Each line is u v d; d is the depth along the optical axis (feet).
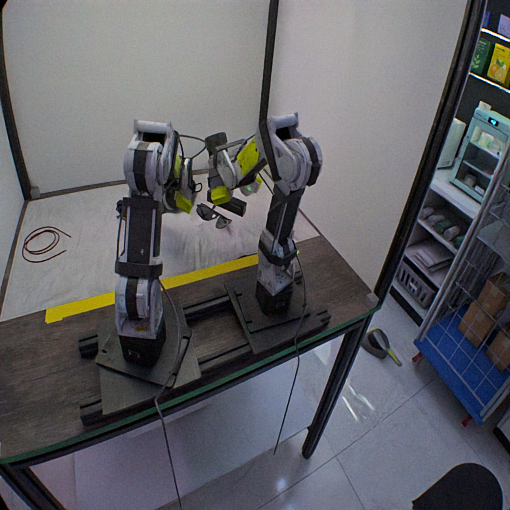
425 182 2.136
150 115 3.659
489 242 4.318
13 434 1.550
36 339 2.048
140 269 1.692
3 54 2.495
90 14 2.810
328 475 4.403
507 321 6.052
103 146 3.554
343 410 5.211
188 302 2.532
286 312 2.389
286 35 3.591
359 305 2.777
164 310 2.281
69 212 3.212
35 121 3.023
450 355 5.627
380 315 7.019
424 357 6.257
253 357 2.224
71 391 1.834
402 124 2.324
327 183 3.332
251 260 3.038
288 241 2.178
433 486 3.306
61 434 1.632
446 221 6.110
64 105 3.110
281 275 2.359
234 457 3.732
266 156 1.834
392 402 5.415
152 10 3.090
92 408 1.689
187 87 3.712
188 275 2.764
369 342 6.376
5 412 1.627
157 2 3.072
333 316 2.636
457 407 5.432
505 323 6.101
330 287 2.903
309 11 3.116
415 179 2.199
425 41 1.996
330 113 3.104
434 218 6.147
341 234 3.244
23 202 3.228
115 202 3.468
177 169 2.209
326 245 3.404
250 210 3.729
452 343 5.861
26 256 2.629
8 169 2.822
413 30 2.065
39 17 2.559
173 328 2.137
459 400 5.043
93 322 2.248
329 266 3.136
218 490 4.084
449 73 1.801
